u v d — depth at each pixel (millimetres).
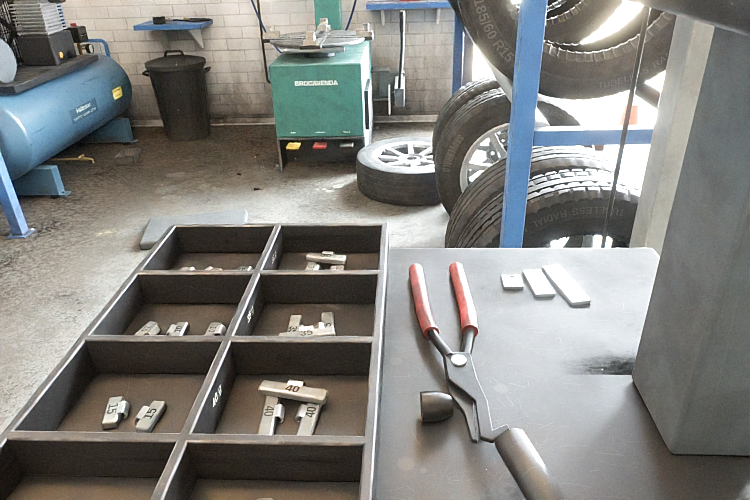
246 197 3011
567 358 478
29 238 2665
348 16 3815
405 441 405
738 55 304
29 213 2918
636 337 500
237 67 4012
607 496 361
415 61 3932
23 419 389
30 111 2856
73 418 435
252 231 644
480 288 577
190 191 3109
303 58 3179
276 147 3725
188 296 565
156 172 3386
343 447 361
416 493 367
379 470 384
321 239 645
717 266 326
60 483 383
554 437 404
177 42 3952
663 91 841
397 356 487
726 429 372
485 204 1475
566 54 1292
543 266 603
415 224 2665
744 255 311
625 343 493
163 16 3682
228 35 3912
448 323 527
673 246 380
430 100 4054
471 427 400
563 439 402
